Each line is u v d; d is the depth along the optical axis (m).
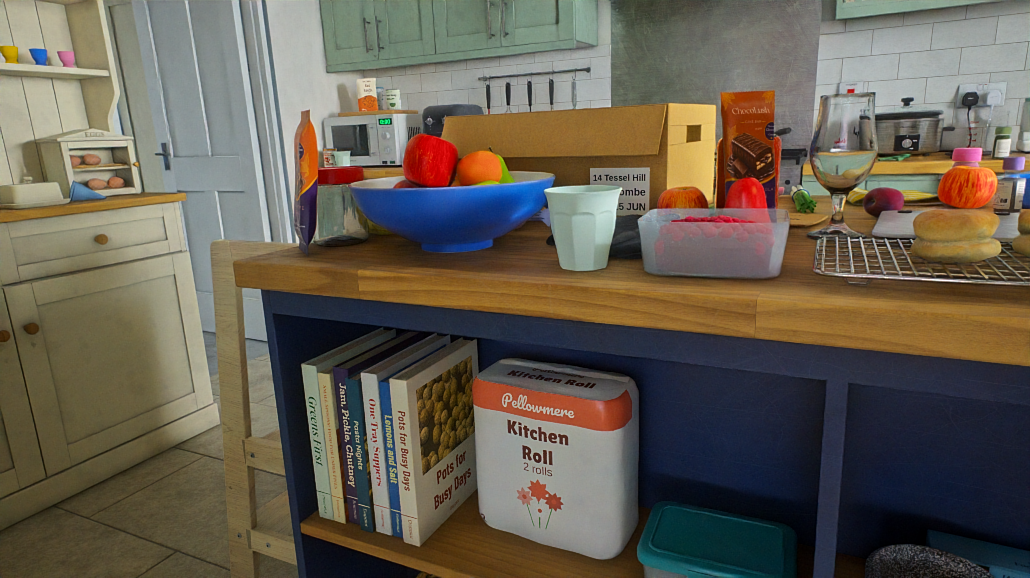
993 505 0.775
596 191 0.769
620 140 1.039
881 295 0.579
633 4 3.004
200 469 2.184
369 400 0.900
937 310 0.529
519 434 0.882
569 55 3.188
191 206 3.586
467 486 1.025
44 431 1.971
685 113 1.096
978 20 2.460
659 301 0.622
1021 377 0.527
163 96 3.488
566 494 0.868
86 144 2.173
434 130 3.228
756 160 0.856
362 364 0.938
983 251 0.600
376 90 3.522
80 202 2.057
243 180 3.318
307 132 0.863
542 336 0.719
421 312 0.788
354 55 3.388
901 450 0.805
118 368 2.165
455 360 0.965
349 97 3.671
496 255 0.843
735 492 0.915
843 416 0.595
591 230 0.710
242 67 3.150
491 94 3.424
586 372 0.907
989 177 1.030
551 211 0.728
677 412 0.927
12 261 1.881
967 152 1.166
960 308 0.532
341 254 0.898
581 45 3.068
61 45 2.321
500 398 0.887
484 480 0.935
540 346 1.005
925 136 2.367
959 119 2.552
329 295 0.817
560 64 3.218
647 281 0.668
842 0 2.375
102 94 2.344
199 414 2.437
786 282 0.639
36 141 2.164
